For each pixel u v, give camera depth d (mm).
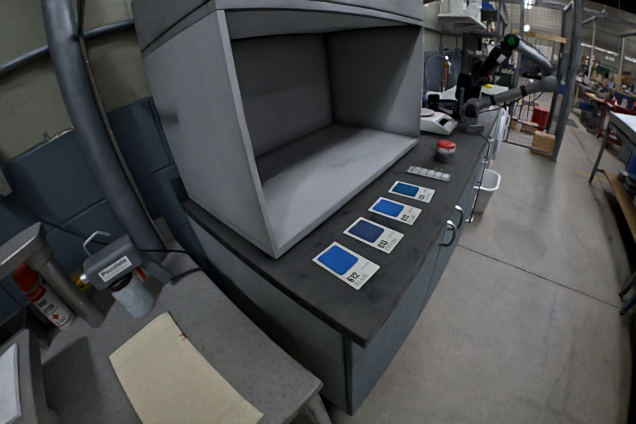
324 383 703
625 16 5332
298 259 474
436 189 628
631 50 6064
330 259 461
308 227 514
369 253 468
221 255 662
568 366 778
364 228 524
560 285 1177
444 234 809
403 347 1104
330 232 531
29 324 344
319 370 635
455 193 603
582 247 1367
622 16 5484
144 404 308
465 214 1339
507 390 806
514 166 2499
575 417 563
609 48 7118
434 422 782
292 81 856
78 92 360
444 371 963
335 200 577
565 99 2281
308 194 610
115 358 377
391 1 489
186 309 501
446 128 938
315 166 738
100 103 416
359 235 508
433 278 999
